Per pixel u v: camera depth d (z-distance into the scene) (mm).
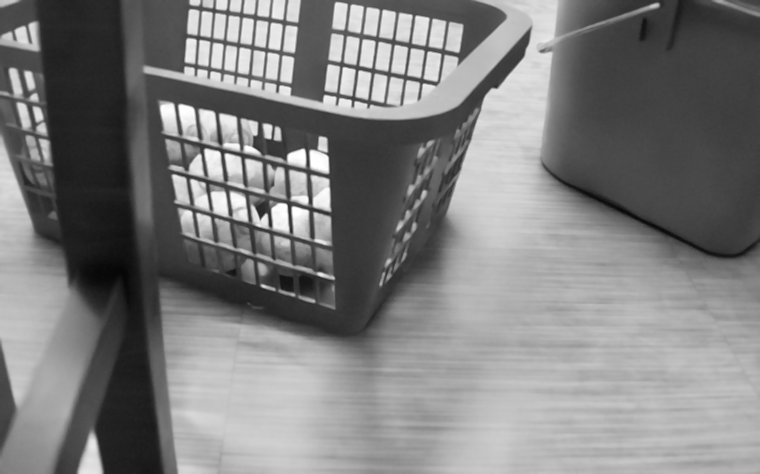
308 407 661
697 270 868
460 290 815
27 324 726
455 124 623
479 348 738
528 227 928
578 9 919
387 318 770
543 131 1052
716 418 666
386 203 662
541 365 721
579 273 852
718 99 822
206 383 678
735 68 795
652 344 753
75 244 402
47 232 851
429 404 672
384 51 1416
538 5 1751
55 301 759
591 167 979
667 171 900
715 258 892
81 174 383
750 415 669
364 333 749
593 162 974
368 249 686
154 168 718
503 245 892
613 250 895
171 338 725
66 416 318
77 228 397
